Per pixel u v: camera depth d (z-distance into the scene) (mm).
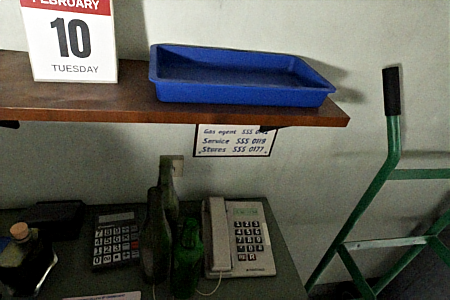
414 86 698
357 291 1235
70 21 387
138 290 576
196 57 519
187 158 705
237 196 831
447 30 618
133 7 476
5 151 599
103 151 645
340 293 1335
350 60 618
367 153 822
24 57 465
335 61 613
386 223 1100
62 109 356
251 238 679
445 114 780
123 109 375
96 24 397
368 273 1371
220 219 657
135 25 494
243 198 833
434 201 1061
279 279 639
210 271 614
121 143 641
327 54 599
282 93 428
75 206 652
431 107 754
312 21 549
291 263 677
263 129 657
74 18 387
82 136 611
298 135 727
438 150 874
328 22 556
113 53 417
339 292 1341
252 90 414
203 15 505
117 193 734
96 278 584
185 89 394
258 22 530
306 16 540
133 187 732
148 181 728
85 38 400
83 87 410
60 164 645
